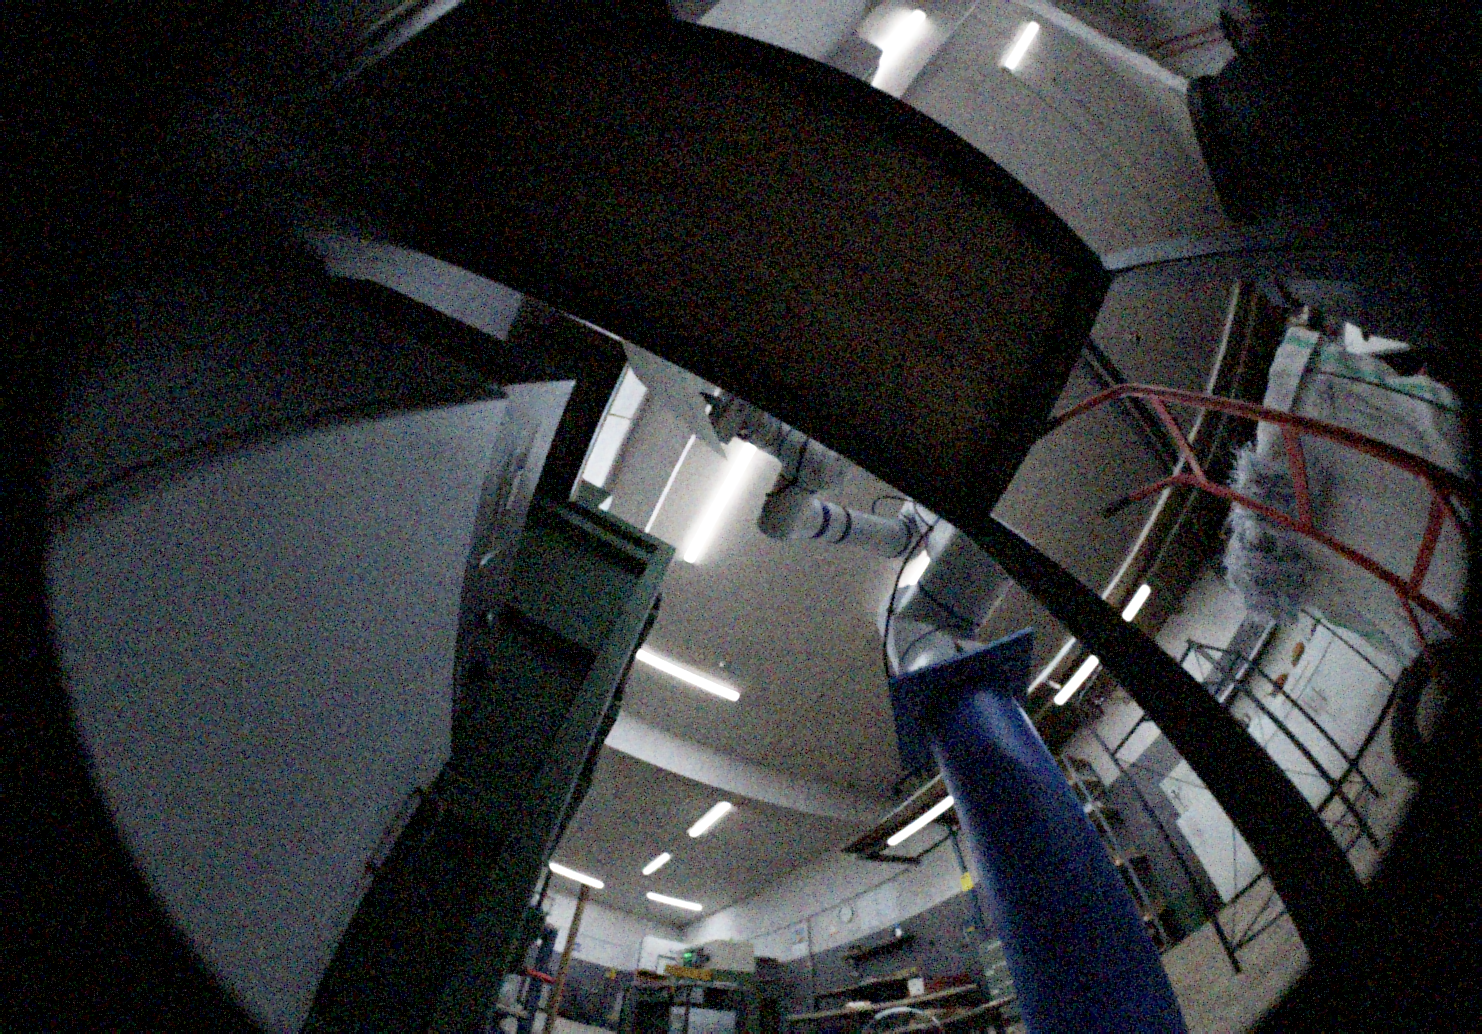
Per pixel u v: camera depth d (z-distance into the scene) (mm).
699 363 434
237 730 60
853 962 2934
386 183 271
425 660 262
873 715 3810
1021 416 447
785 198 401
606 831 4839
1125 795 1930
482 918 246
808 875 4821
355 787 167
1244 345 1517
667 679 3669
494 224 400
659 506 3033
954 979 1727
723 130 367
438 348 242
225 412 59
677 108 352
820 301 444
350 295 232
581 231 412
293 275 188
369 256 326
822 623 3427
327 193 194
